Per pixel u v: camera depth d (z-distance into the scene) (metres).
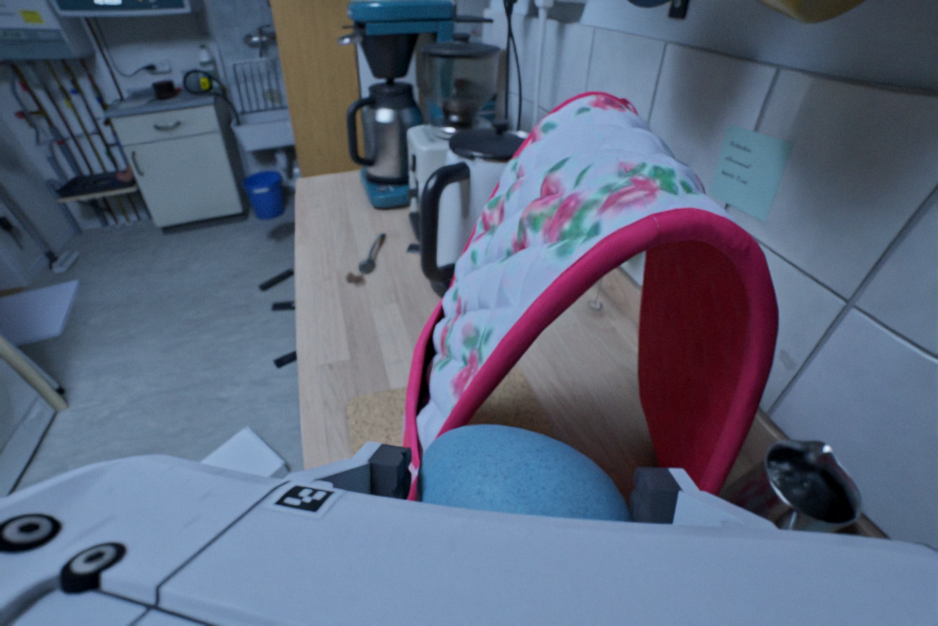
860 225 0.295
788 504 0.284
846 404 0.327
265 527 0.073
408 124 0.805
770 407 0.404
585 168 0.182
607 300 0.643
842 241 0.310
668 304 0.288
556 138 0.229
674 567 0.066
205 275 2.234
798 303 0.357
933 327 0.264
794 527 0.274
